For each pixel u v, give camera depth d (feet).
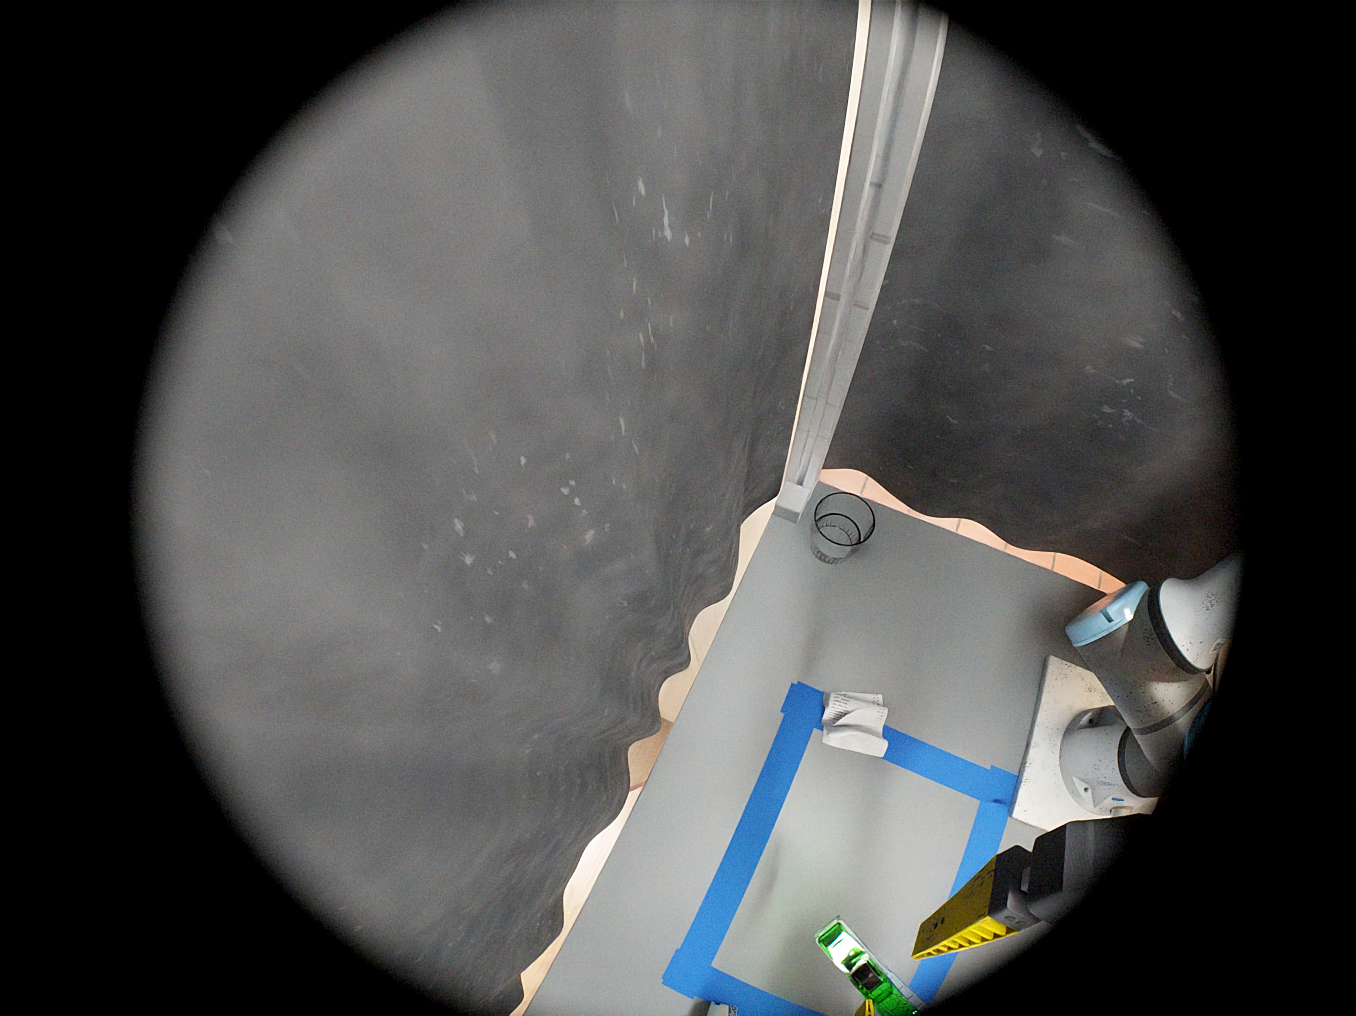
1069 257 1.026
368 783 0.451
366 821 0.434
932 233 1.212
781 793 1.712
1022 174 0.965
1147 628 1.184
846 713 1.781
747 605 2.040
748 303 0.874
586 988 1.448
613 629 1.062
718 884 1.589
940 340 1.472
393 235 0.275
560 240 0.373
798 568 2.098
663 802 1.727
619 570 0.853
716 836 1.663
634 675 1.375
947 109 0.934
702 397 0.860
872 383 1.764
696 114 0.475
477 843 0.663
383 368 0.326
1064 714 1.703
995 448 1.659
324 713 0.387
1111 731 1.470
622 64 0.374
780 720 1.829
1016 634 1.895
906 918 1.484
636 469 0.716
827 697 1.835
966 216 1.135
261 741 0.329
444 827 0.572
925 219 1.182
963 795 1.650
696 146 0.503
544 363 0.420
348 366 0.297
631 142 0.434
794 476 2.108
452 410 0.401
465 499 0.456
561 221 0.368
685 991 1.431
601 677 0.990
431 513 0.404
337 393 0.291
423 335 0.339
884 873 1.560
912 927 1.467
